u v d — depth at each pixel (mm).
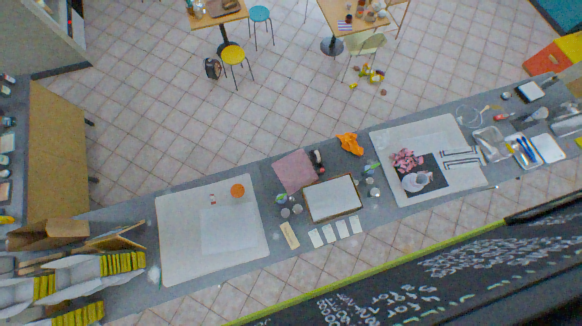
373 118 2942
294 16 3480
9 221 1641
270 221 1681
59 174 2124
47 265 1084
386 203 1728
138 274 1565
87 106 2968
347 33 2425
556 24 3396
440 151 1833
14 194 1730
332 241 1638
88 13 3471
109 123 2894
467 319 206
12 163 1807
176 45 3291
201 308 2265
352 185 1722
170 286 1544
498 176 1801
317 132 2876
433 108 1989
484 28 3431
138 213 1693
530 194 2646
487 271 337
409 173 1782
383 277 496
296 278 2355
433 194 1735
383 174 1799
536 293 209
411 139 1876
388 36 3370
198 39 3328
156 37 3334
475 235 581
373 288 444
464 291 299
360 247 2453
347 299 433
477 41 3352
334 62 3215
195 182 1769
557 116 1883
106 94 3027
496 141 1878
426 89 3086
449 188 1750
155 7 3518
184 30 3379
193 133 2859
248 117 2934
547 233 411
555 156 1837
